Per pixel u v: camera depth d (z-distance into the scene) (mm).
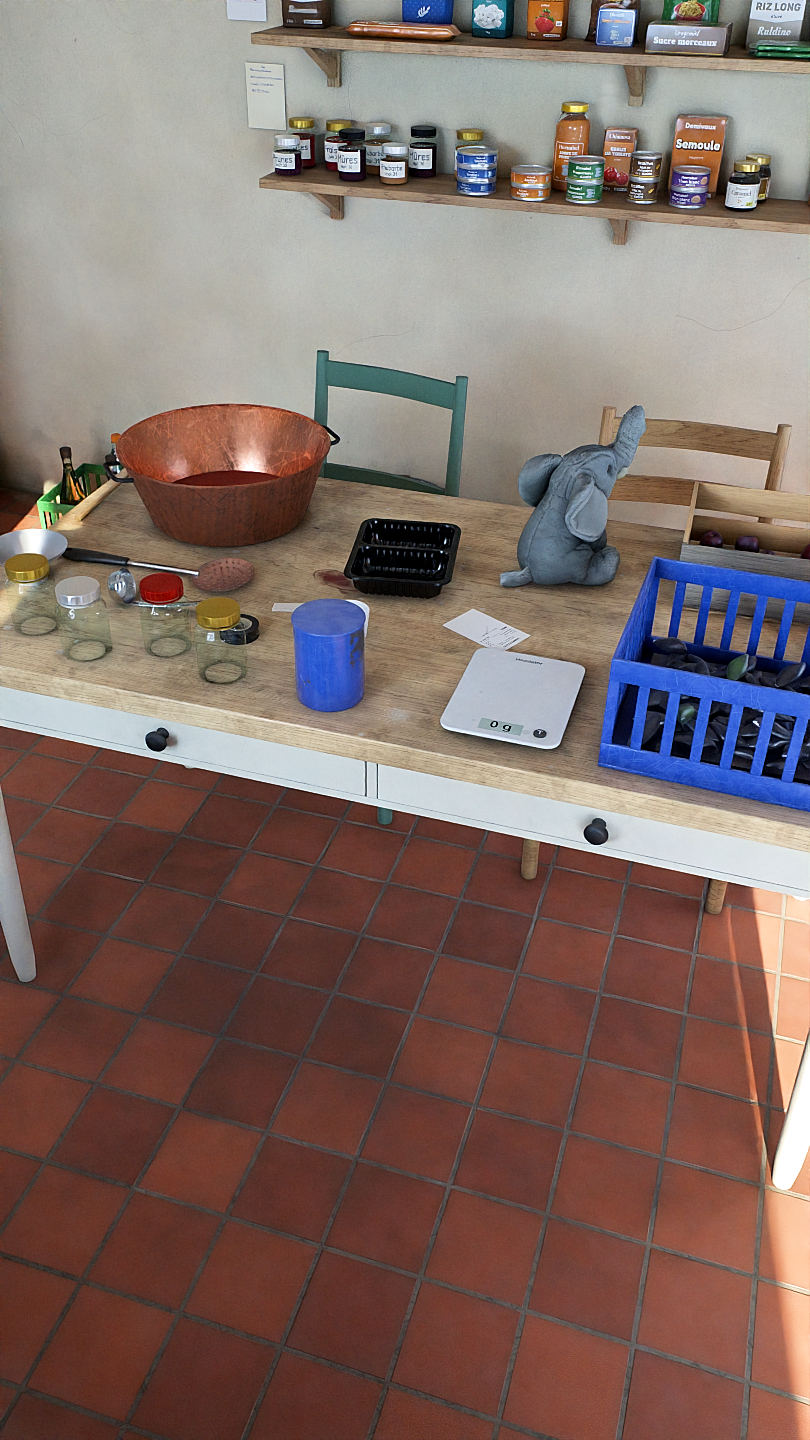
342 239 3259
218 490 1990
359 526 2183
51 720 1869
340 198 3179
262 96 3115
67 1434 1629
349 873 2536
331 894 2483
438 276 3234
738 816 1527
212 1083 2093
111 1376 1690
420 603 1955
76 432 3867
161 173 3313
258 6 3001
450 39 2741
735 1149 2002
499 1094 2083
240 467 2317
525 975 2308
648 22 2772
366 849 2599
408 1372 1699
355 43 2758
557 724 1650
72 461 3935
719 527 2109
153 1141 1997
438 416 3455
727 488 2066
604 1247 1856
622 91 2863
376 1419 1648
